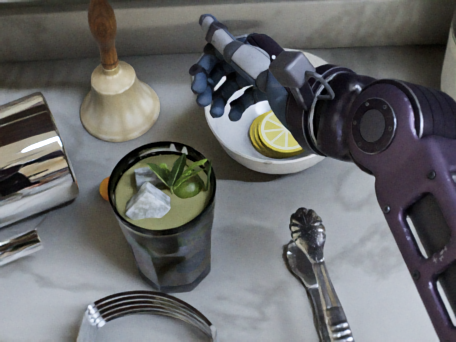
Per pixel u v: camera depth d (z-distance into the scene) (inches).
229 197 34.64
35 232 31.13
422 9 36.84
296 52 22.72
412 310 31.55
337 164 35.27
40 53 38.73
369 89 23.51
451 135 23.28
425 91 23.27
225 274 32.75
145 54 38.90
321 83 25.10
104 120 36.14
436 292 21.72
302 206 34.25
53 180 32.10
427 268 21.78
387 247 33.05
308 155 34.96
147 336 31.49
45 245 33.80
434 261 21.65
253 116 36.43
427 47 38.54
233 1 36.74
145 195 28.61
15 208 32.19
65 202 34.87
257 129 35.53
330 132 24.41
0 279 33.05
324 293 29.83
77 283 32.82
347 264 32.73
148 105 36.68
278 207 34.27
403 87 22.92
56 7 37.08
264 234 33.63
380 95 23.12
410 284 32.13
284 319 31.61
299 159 32.73
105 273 33.00
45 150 31.71
